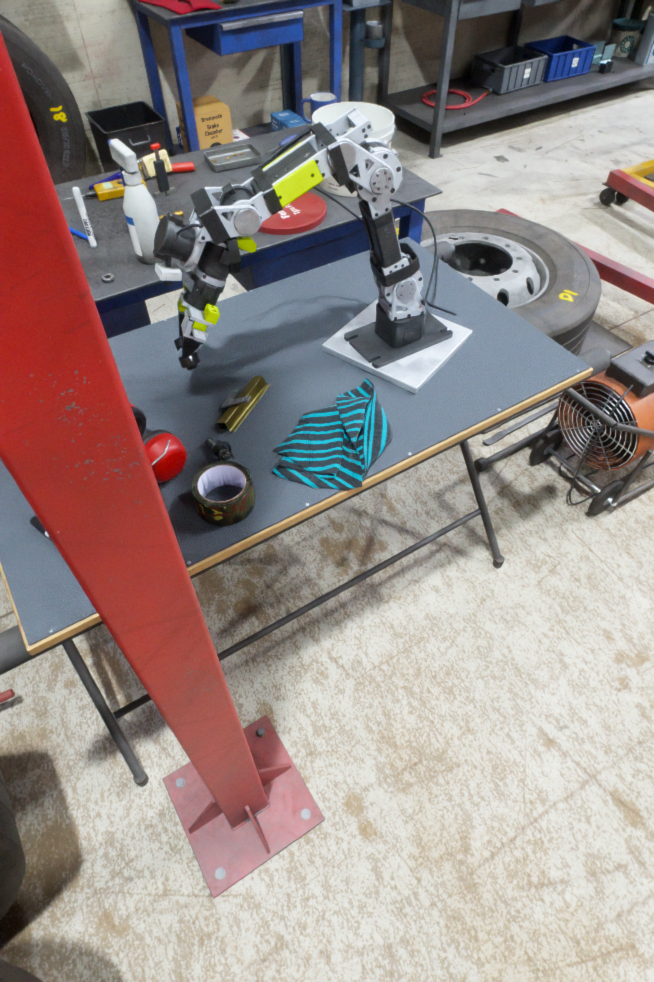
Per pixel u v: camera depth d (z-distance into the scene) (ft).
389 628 5.931
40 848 4.738
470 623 5.966
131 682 5.583
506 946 4.355
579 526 6.715
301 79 12.114
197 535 3.344
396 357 4.184
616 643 5.835
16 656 3.036
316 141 3.266
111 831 4.814
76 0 9.656
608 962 4.298
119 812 4.900
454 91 13.508
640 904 4.514
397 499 6.953
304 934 4.397
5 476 3.613
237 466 3.434
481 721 5.364
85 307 1.293
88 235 4.708
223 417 3.852
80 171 10.359
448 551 6.503
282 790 4.969
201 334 3.462
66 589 3.127
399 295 3.935
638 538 6.614
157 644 2.347
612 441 6.212
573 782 5.048
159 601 2.163
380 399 4.047
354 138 3.136
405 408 3.992
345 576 6.304
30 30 9.592
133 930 4.410
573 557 6.457
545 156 12.846
